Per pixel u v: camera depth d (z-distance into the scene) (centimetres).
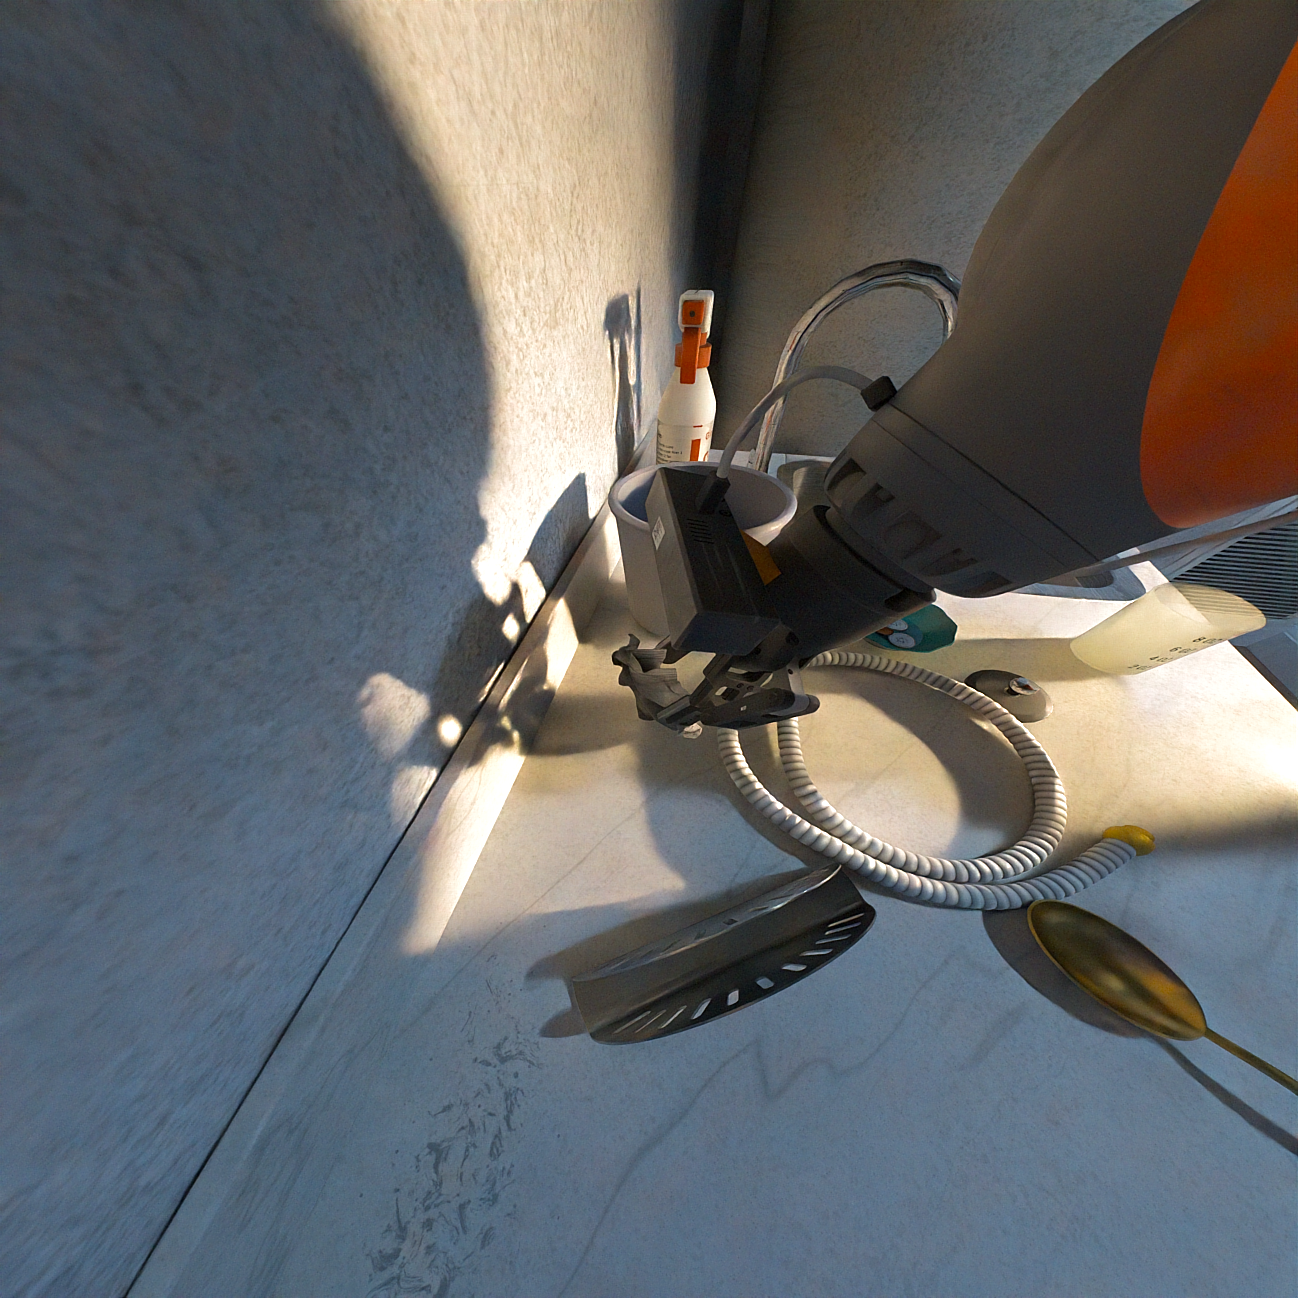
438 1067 21.1
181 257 8.9
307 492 12.6
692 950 24.0
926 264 35.5
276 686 12.9
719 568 14.8
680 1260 17.3
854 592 16.5
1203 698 36.5
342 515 13.9
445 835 22.6
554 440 28.9
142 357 8.6
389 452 15.3
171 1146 12.7
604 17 23.5
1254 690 37.1
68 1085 10.0
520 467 25.0
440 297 16.1
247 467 10.9
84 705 8.8
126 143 7.8
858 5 39.2
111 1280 11.9
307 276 11.3
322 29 10.5
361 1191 18.5
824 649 19.8
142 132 8.0
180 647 10.3
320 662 14.3
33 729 8.2
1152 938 24.7
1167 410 9.3
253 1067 15.1
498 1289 16.8
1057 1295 16.7
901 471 13.0
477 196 16.9
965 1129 19.7
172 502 9.6
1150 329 8.8
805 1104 20.2
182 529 9.8
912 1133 19.6
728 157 73.4
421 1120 19.9
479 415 20.0
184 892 11.6
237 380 10.3
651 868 27.3
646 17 29.0
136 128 7.9
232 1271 14.3
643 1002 22.5
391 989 20.5
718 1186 18.6
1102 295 9.2
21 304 7.1
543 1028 22.1
